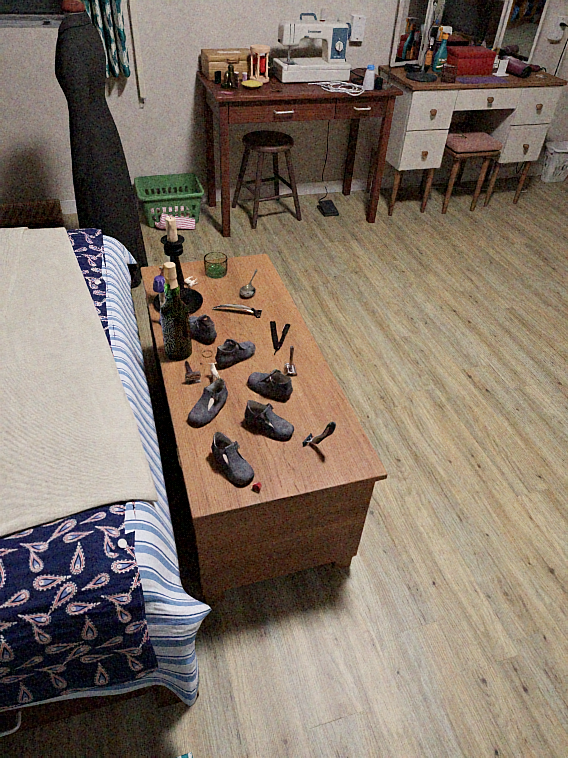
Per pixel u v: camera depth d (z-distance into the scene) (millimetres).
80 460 1184
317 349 1678
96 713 1322
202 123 3156
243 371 1585
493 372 2354
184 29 2828
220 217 3321
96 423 1267
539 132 3336
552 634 1520
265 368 1600
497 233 3343
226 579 1458
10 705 1019
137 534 1078
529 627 1531
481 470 1945
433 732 1327
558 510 1833
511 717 1360
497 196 3764
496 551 1706
